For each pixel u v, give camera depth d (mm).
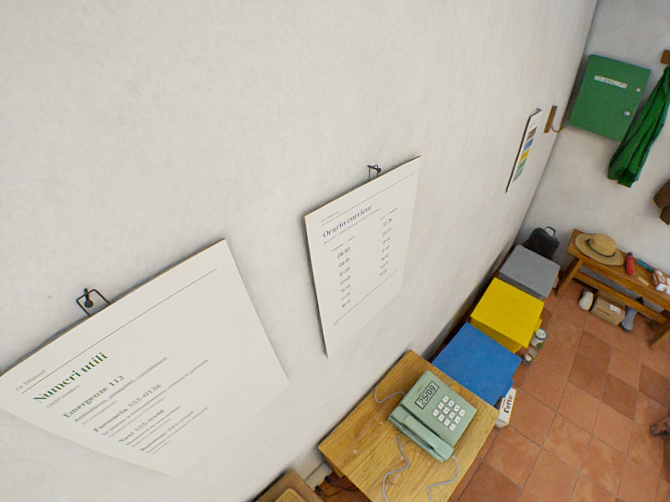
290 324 354
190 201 186
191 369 245
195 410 274
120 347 178
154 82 132
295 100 209
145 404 217
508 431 1295
